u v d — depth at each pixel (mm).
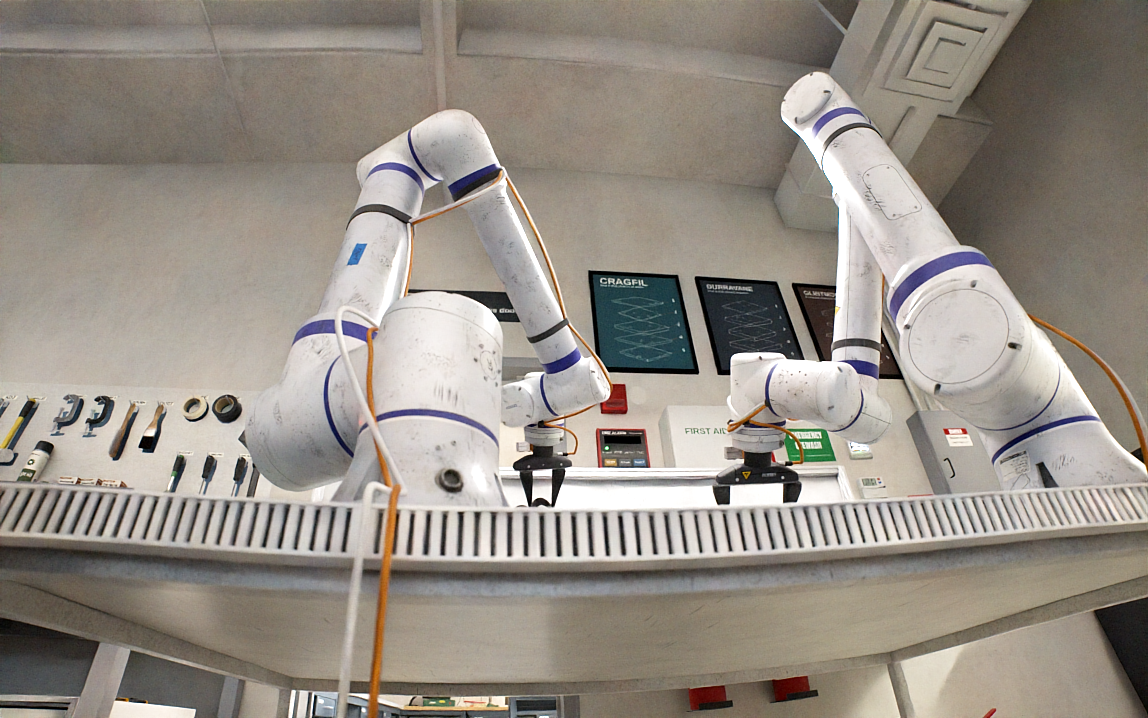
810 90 987
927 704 1870
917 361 664
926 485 2455
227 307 2618
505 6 3000
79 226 2845
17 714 996
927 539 448
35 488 379
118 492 388
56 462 2010
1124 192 2482
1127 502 494
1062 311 2843
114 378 2301
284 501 406
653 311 2890
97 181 3093
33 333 2384
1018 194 3134
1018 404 625
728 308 2967
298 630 741
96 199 2994
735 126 3325
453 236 3077
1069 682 1951
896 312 743
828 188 3226
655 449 2426
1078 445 632
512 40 3017
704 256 3209
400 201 960
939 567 476
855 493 2394
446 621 672
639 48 3130
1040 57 2924
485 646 854
